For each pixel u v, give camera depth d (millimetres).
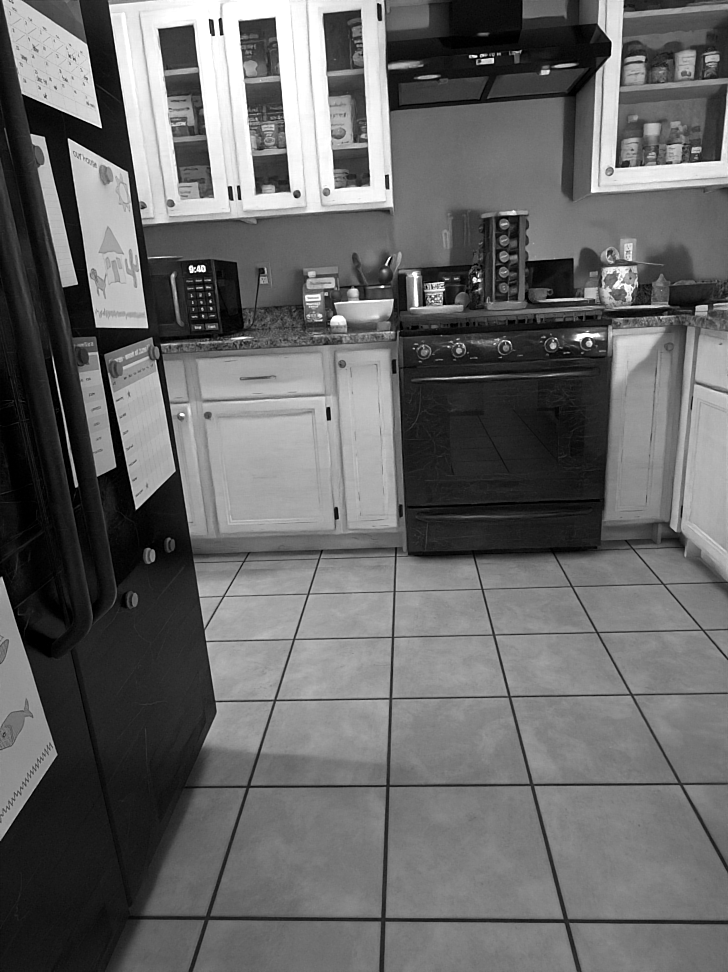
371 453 2555
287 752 1575
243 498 2643
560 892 1177
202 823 1378
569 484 2449
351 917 1154
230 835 1344
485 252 2569
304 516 2652
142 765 1150
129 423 1149
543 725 1614
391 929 1127
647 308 2334
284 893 1206
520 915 1137
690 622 2040
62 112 964
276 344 2394
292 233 2868
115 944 1026
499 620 2122
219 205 2564
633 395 2429
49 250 795
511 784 1435
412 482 2481
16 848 788
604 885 1183
